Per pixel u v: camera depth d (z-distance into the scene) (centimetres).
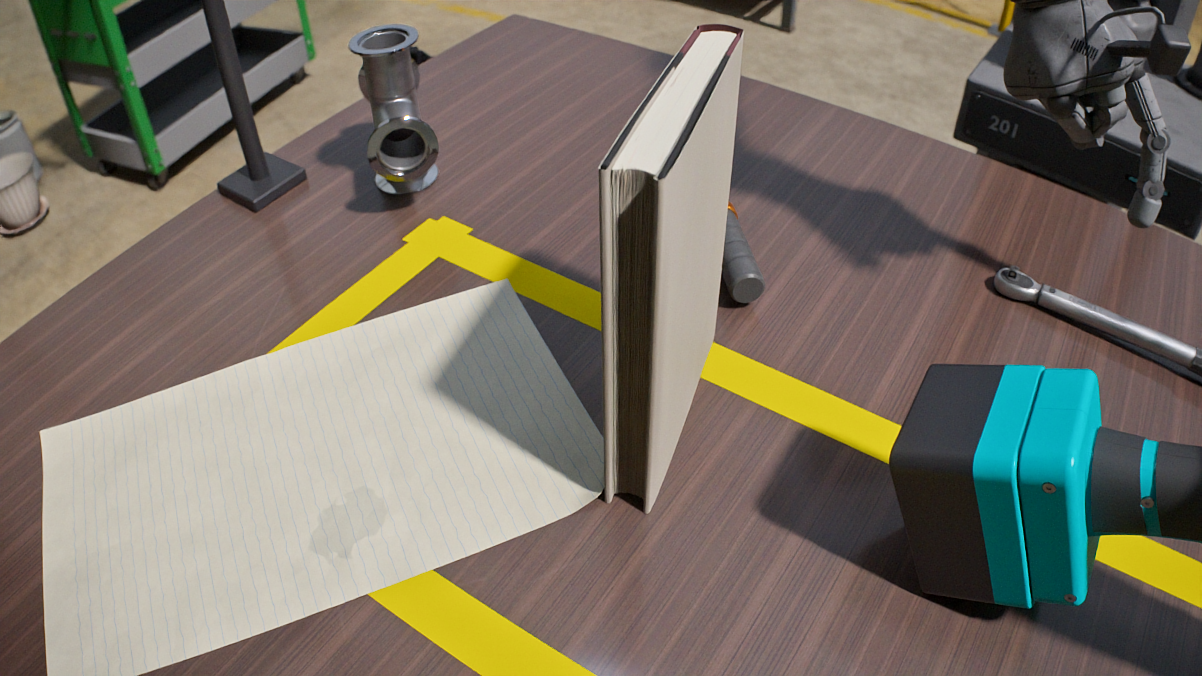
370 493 46.3
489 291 58.8
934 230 64.1
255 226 65.1
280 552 43.2
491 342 55.1
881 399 51.3
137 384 52.4
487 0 291.8
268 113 234.1
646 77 82.5
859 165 70.8
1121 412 50.0
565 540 44.3
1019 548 35.0
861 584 41.9
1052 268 60.8
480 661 39.1
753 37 266.3
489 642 39.9
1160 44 38.1
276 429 49.6
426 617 40.8
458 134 74.7
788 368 53.3
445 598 41.6
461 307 57.6
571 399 51.5
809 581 42.2
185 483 46.5
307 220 65.5
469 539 44.2
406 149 63.9
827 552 43.4
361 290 59.1
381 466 47.7
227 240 63.9
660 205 31.3
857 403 51.1
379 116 61.8
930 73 250.7
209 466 47.4
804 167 70.4
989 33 277.0
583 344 55.0
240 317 57.2
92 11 167.7
